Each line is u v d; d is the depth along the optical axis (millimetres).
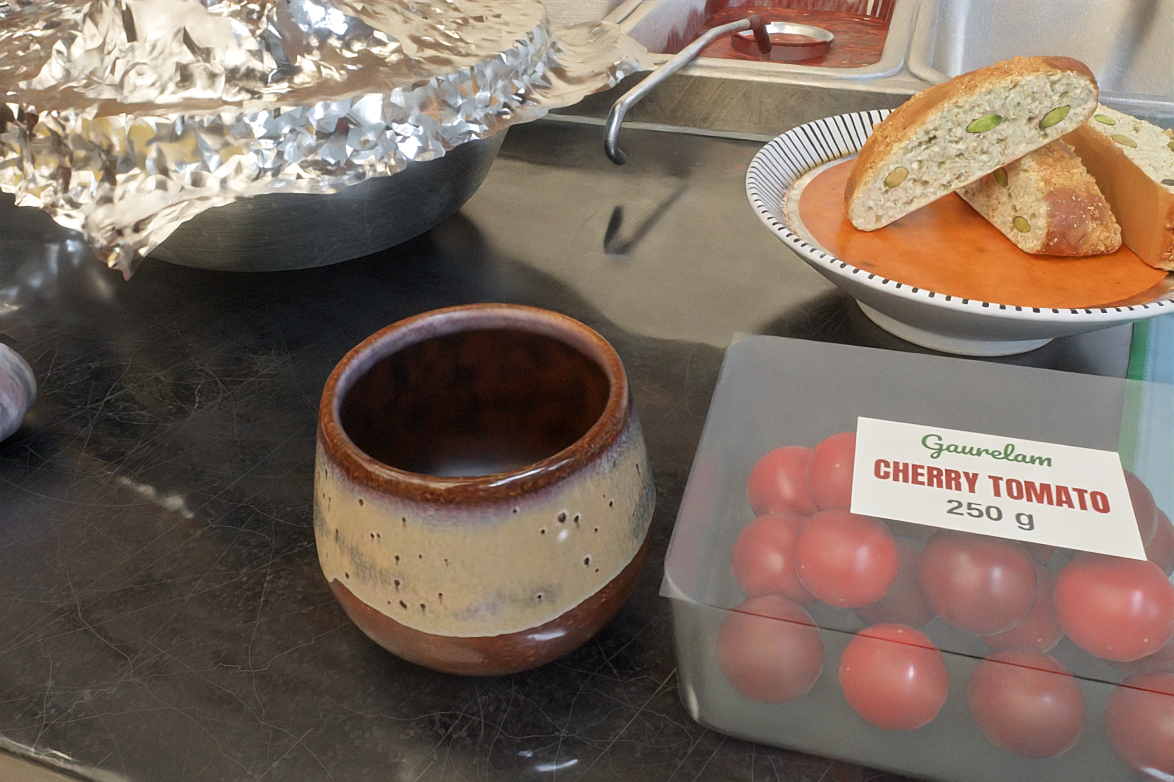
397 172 349
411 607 207
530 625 209
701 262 413
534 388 267
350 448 203
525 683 236
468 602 204
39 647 247
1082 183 326
